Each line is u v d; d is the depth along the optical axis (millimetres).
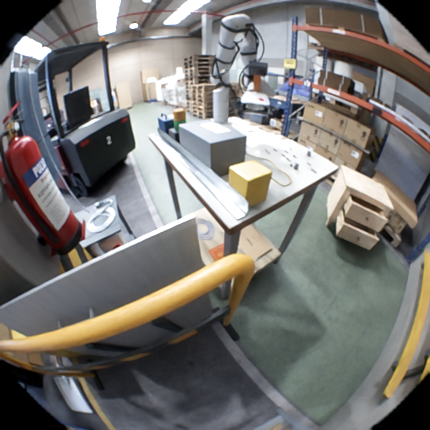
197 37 7700
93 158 1487
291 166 570
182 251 342
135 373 613
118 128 1736
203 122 560
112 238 894
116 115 1654
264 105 468
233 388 599
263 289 1094
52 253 360
